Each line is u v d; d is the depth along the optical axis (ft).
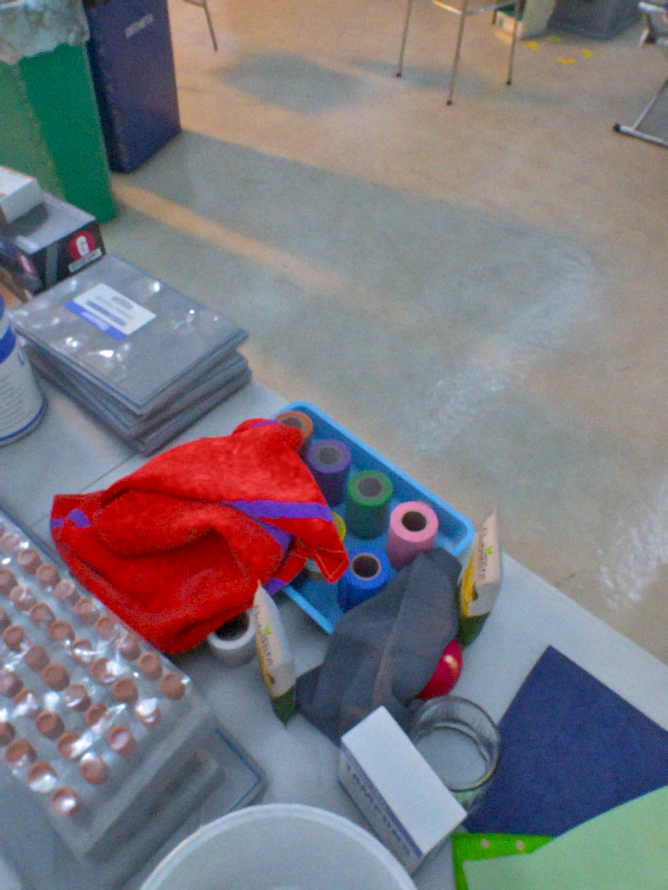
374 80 11.366
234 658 2.387
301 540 2.482
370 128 10.273
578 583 5.403
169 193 9.001
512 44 10.862
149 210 8.732
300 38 12.465
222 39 12.369
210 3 13.525
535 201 9.032
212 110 10.560
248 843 1.450
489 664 2.471
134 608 2.454
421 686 2.168
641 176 9.494
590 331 7.364
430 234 8.497
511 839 2.095
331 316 7.450
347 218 8.696
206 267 7.979
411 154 9.786
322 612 2.576
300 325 7.345
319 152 9.777
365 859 1.374
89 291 3.316
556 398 6.708
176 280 7.811
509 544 5.623
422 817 1.753
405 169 9.511
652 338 7.307
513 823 2.131
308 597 2.615
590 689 2.405
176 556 2.586
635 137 10.228
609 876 2.035
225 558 2.494
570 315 7.531
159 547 2.495
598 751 2.273
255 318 7.406
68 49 6.997
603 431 6.441
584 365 7.019
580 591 5.358
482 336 7.281
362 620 2.373
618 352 7.155
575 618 2.593
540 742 2.287
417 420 6.489
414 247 8.312
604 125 10.461
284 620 2.566
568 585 5.390
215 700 2.371
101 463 3.031
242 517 2.441
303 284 7.805
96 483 2.966
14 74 6.816
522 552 5.576
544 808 2.160
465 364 6.998
